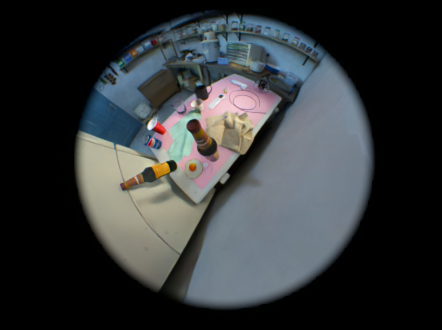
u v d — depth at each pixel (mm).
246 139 389
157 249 85
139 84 770
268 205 144
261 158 468
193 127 128
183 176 380
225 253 106
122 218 72
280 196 132
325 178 59
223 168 388
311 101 185
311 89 214
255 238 97
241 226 159
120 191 114
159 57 593
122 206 93
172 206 281
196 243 242
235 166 1238
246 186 361
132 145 1329
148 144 307
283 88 515
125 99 711
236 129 344
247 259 66
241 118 406
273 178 205
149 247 74
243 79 528
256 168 424
